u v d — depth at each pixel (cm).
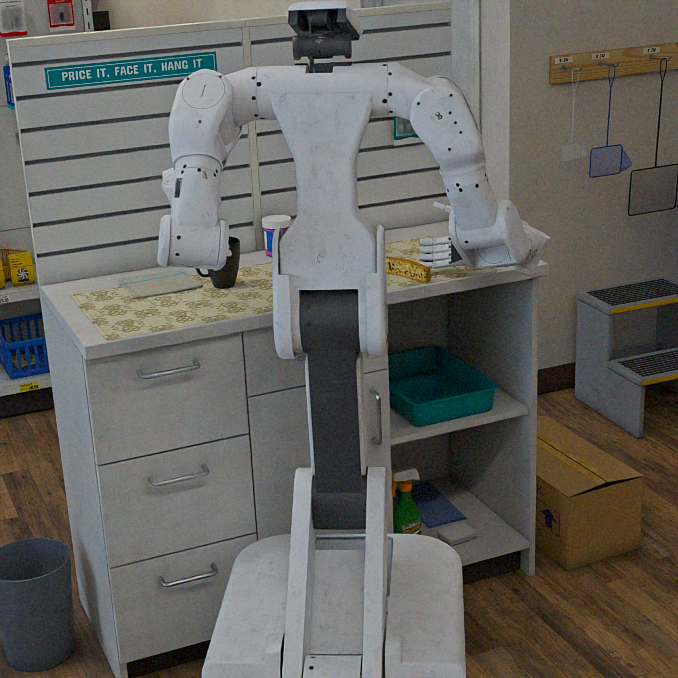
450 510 352.7
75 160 299.7
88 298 294.0
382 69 235.8
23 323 486.6
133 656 294.3
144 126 304.0
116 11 710.8
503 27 409.9
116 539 283.1
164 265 236.7
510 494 341.2
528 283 312.6
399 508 332.7
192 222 230.4
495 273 299.9
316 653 255.4
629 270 456.3
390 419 320.1
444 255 297.4
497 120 423.9
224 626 255.5
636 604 324.6
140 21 717.9
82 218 306.0
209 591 297.3
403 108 236.2
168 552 289.6
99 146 301.1
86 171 301.6
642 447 412.7
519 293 317.5
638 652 304.8
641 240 454.3
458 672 239.6
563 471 346.2
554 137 425.9
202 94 234.4
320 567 266.0
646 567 341.5
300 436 294.5
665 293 432.2
